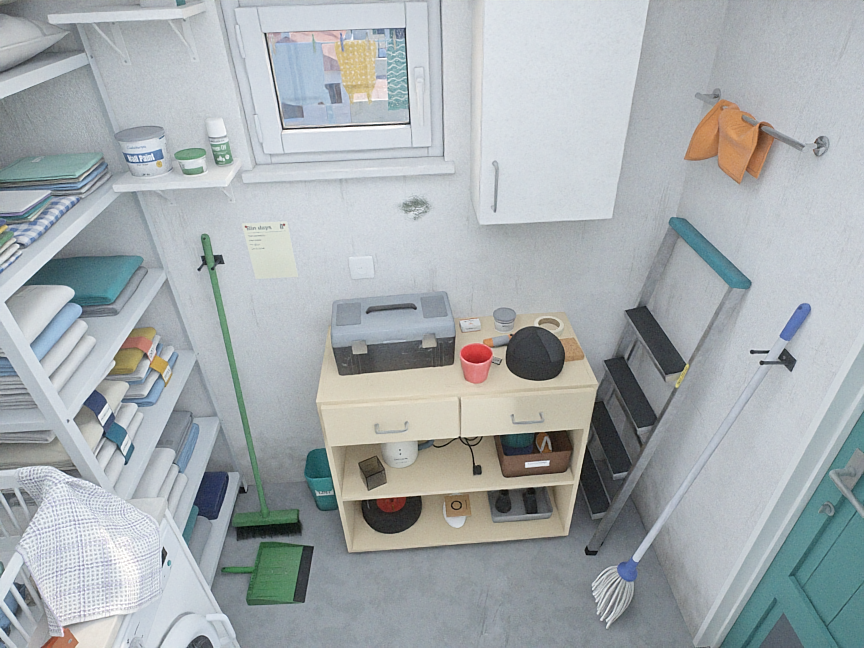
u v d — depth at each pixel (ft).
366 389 5.690
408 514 7.248
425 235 6.056
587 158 4.900
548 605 6.687
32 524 3.426
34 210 4.181
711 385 5.603
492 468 6.794
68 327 4.399
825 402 4.009
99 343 4.840
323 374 5.904
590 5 4.185
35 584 3.634
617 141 4.828
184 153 4.931
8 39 3.831
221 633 5.633
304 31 4.971
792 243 4.277
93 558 3.757
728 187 5.091
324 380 5.822
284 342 6.770
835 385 3.901
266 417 7.491
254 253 6.026
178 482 6.198
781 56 4.262
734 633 5.888
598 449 8.398
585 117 4.684
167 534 4.575
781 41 4.250
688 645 6.266
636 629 6.428
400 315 5.751
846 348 3.796
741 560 5.215
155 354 6.034
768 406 4.697
